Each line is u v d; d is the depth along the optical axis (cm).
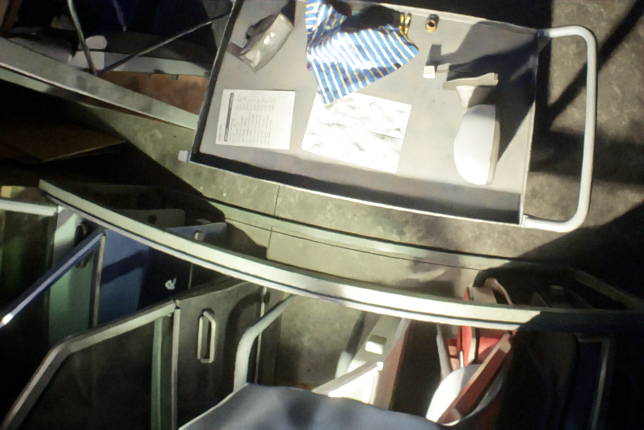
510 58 86.0
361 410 42.5
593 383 74.3
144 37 94.0
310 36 87.8
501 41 87.1
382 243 153.2
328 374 142.5
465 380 63.1
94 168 166.3
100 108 174.7
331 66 85.2
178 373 74.8
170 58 106.3
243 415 42.9
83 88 62.9
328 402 44.3
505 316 79.2
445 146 81.4
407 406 136.3
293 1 90.7
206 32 144.6
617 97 171.4
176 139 169.8
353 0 87.0
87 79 63.7
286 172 80.5
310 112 83.6
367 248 157.0
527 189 161.9
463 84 78.0
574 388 75.4
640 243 153.8
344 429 40.3
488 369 58.3
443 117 82.9
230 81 85.9
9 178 90.9
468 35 87.5
